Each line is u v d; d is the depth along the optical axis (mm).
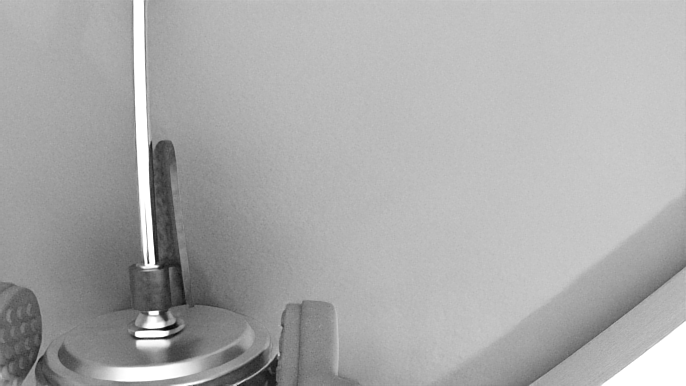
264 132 139
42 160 135
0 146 132
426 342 166
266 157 141
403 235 153
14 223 140
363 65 135
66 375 105
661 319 160
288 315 114
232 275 152
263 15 129
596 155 150
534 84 141
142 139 118
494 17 134
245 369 114
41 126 132
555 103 144
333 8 130
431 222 152
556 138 147
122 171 138
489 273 160
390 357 167
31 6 121
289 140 140
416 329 164
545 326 169
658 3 136
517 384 177
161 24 127
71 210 140
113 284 149
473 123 143
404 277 158
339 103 138
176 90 133
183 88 133
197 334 123
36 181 136
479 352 170
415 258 156
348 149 143
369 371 168
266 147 140
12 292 112
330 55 134
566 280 164
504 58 138
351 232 151
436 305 162
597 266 164
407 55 135
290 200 146
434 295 161
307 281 155
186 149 138
